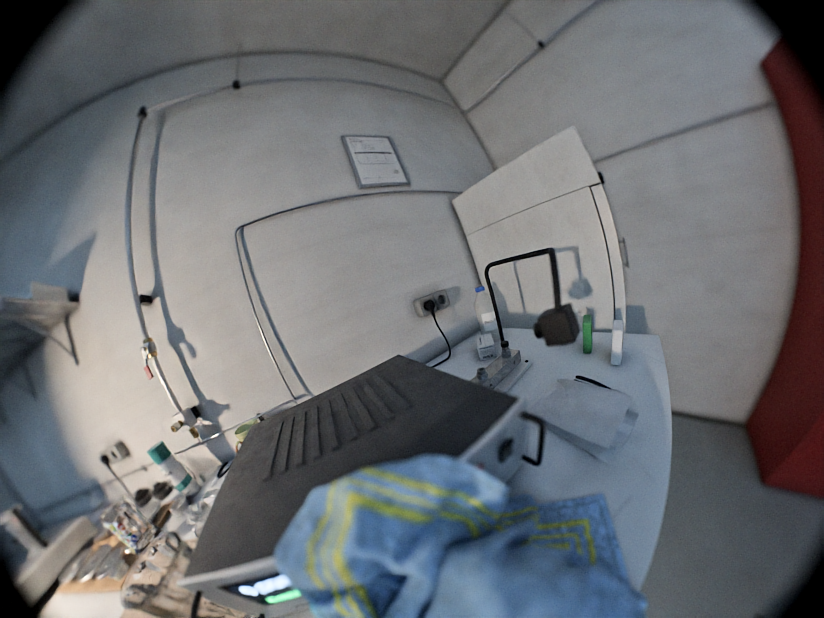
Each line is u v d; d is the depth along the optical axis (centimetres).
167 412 27.2
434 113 75.6
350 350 61.1
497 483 12.7
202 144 25.0
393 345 68.5
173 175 22.1
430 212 74.7
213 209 34.4
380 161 61.0
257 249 44.6
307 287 53.7
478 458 15.1
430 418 21.9
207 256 35.8
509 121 70.3
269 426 30.0
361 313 62.6
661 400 14.0
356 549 7.3
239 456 20.6
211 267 37.0
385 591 7.6
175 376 30.5
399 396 29.1
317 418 29.1
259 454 21.0
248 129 33.2
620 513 7.2
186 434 30.2
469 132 90.6
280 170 44.1
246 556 5.3
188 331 33.7
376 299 64.9
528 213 52.1
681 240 28.7
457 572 6.0
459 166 84.0
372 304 64.3
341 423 26.3
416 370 37.1
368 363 64.1
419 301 67.9
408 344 71.3
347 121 52.6
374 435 21.7
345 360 60.3
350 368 61.1
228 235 38.9
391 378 37.3
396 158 64.3
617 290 36.1
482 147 96.4
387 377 38.4
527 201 50.0
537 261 58.0
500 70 46.9
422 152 72.0
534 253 33.5
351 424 25.0
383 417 25.2
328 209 54.7
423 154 72.3
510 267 69.5
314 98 42.7
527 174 44.3
